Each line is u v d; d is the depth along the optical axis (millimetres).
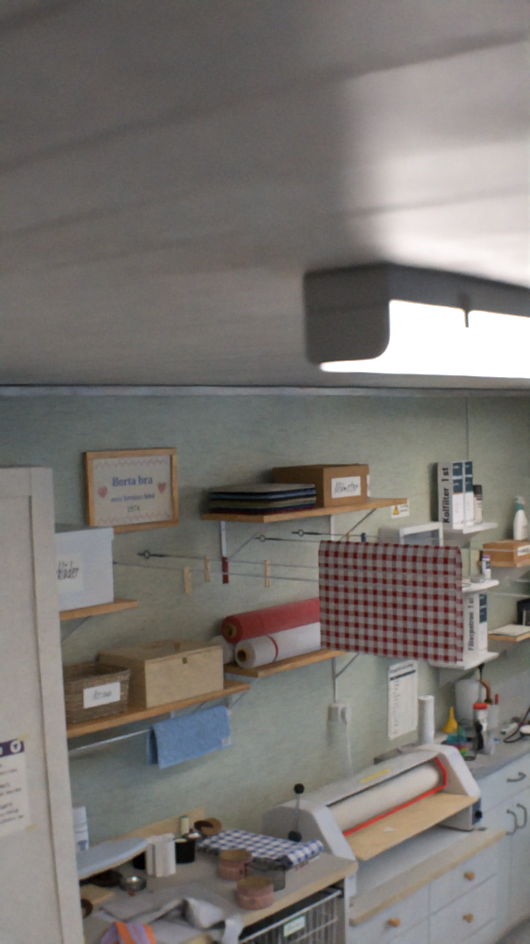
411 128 477
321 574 3613
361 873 3570
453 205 662
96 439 3296
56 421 3183
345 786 3640
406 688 4509
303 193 620
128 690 3108
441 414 4709
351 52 372
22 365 2179
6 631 2343
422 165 553
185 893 2974
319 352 950
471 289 1005
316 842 3228
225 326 1471
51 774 2414
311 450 4053
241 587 3770
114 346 1767
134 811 3388
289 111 448
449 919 3699
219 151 514
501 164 550
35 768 2390
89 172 545
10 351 1780
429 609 3364
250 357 2186
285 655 3632
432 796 3922
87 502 3249
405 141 501
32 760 2385
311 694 4051
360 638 3531
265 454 3865
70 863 2445
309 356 957
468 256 876
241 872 3076
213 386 3655
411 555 3400
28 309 1170
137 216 673
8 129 454
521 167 556
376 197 636
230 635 3584
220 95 422
